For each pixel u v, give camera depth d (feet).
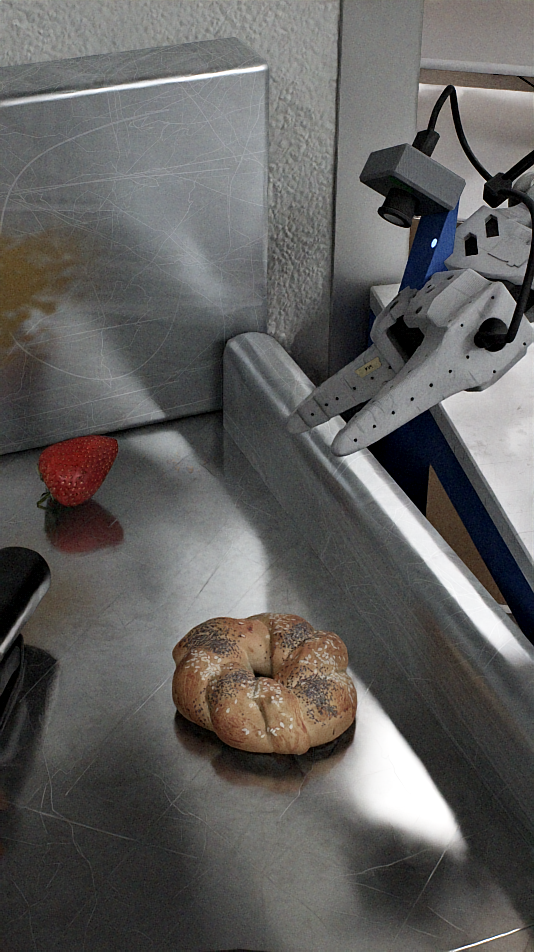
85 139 2.978
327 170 3.464
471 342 2.370
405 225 2.535
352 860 2.408
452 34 6.291
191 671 2.620
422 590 2.636
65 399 3.246
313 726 2.559
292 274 3.565
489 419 3.185
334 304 3.634
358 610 2.878
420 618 2.634
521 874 2.390
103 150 3.002
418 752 2.594
